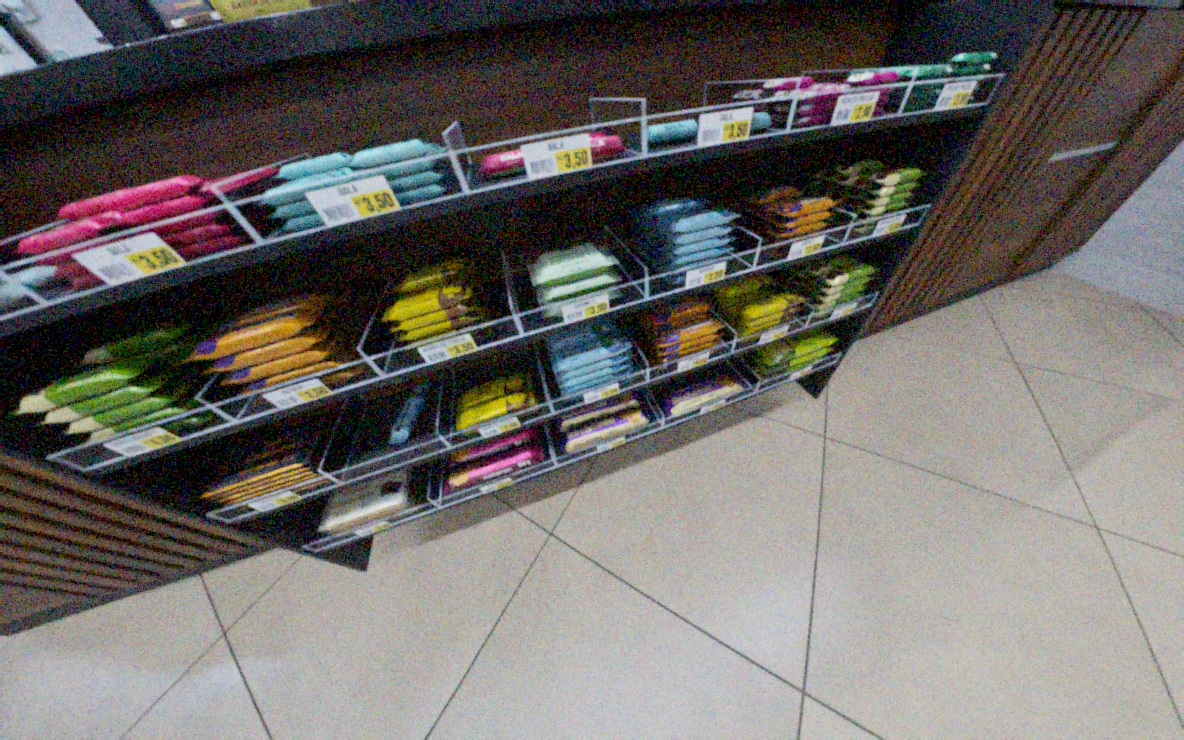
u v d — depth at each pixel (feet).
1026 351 3.246
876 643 1.779
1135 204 3.429
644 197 1.575
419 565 2.400
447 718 1.752
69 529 1.607
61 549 1.671
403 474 1.863
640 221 1.499
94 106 0.740
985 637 1.717
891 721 1.542
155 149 0.897
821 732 1.554
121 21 1.273
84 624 2.241
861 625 1.850
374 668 1.950
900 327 3.752
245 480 1.254
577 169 0.872
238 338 0.886
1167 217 3.233
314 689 1.888
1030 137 2.105
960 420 2.760
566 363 1.435
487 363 1.953
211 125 0.912
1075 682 1.517
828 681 1.692
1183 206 3.106
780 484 2.559
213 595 2.348
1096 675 1.519
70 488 1.480
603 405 2.110
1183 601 1.655
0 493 1.329
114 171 0.891
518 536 2.492
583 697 1.771
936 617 1.821
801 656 1.788
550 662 1.904
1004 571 1.928
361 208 0.761
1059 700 1.483
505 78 1.095
